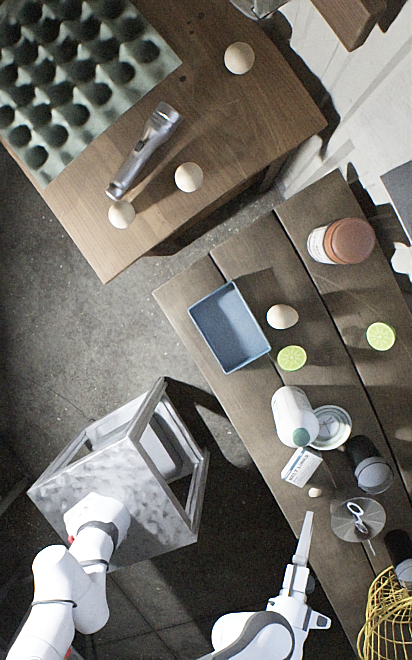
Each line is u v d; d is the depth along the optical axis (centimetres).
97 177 63.5
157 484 116.8
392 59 28.0
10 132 61.3
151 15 47.7
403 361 68.4
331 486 85.2
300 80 51.9
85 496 126.9
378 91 32.2
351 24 24.5
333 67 39.3
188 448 161.1
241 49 43.8
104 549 109.4
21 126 61.1
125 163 58.8
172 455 157.1
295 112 49.9
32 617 88.6
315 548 93.9
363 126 39.9
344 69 37.8
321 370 74.4
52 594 91.1
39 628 84.8
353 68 35.9
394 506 82.5
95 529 113.4
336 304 67.8
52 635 84.2
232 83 50.3
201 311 75.9
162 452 154.4
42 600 90.3
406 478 78.7
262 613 66.5
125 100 54.1
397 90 28.4
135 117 56.9
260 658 63.0
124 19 47.7
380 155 40.9
